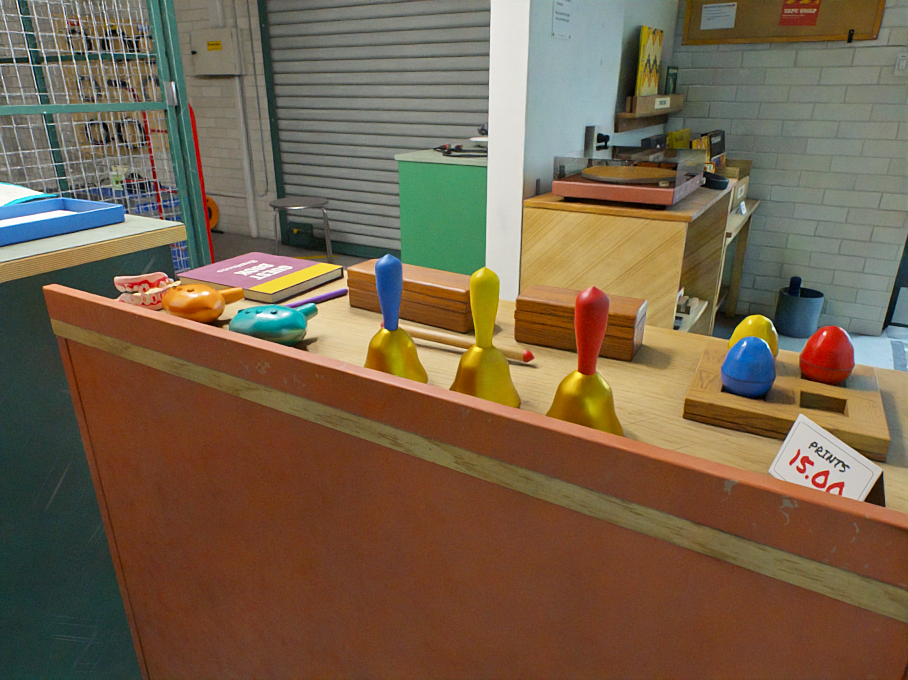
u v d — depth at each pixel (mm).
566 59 1994
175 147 2628
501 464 475
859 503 361
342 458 572
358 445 555
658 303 1798
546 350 673
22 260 891
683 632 441
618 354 645
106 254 994
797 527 373
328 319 764
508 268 2007
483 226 2096
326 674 705
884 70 2690
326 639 682
